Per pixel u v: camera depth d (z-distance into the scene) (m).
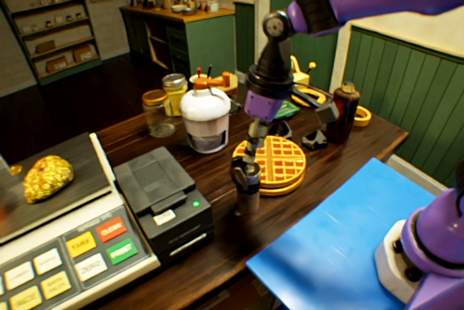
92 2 3.633
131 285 0.400
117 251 0.390
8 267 0.341
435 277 0.276
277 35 0.280
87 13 3.584
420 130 1.529
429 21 1.205
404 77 1.477
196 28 2.479
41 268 0.349
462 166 0.258
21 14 3.156
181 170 0.458
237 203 0.534
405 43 1.365
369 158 0.649
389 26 1.411
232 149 0.700
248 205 0.513
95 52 4.204
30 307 0.315
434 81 1.319
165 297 0.403
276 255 0.419
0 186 0.453
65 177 0.440
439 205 0.294
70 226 0.402
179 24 2.487
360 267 0.387
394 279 0.330
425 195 0.491
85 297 0.344
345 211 0.479
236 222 0.520
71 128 2.566
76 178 0.466
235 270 0.440
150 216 0.402
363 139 0.713
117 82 3.432
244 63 2.889
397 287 0.330
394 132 0.737
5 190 0.444
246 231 0.503
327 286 0.369
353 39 1.670
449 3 0.168
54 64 3.665
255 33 2.495
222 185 0.601
